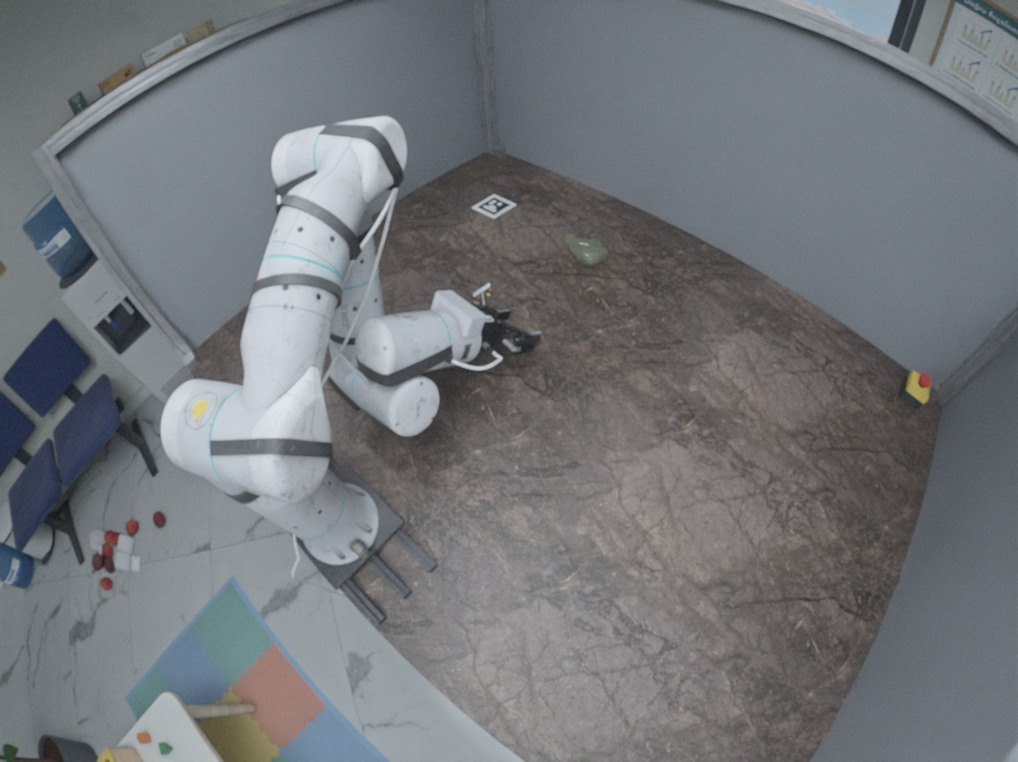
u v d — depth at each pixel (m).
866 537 0.758
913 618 0.568
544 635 0.692
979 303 0.716
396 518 0.774
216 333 1.057
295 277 0.424
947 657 0.415
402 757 1.213
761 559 0.751
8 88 0.538
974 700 0.303
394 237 1.238
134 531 1.556
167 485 1.739
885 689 0.504
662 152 1.107
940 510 0.691
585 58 1.016
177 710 0.827
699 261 1.180
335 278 0.468
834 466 0.847
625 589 0.733
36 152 0.379
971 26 0.653
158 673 1.241
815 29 0.577
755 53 0.732
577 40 0.983
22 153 0.775
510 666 0.662
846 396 0.943
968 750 0.251
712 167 1.039
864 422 0.904
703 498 0.821
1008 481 0.498
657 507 0.813
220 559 1.571
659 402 0.935
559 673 0.656
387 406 0.655
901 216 0.758
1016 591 0.350
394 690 1.353
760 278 1.152
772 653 0.654
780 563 0.744
